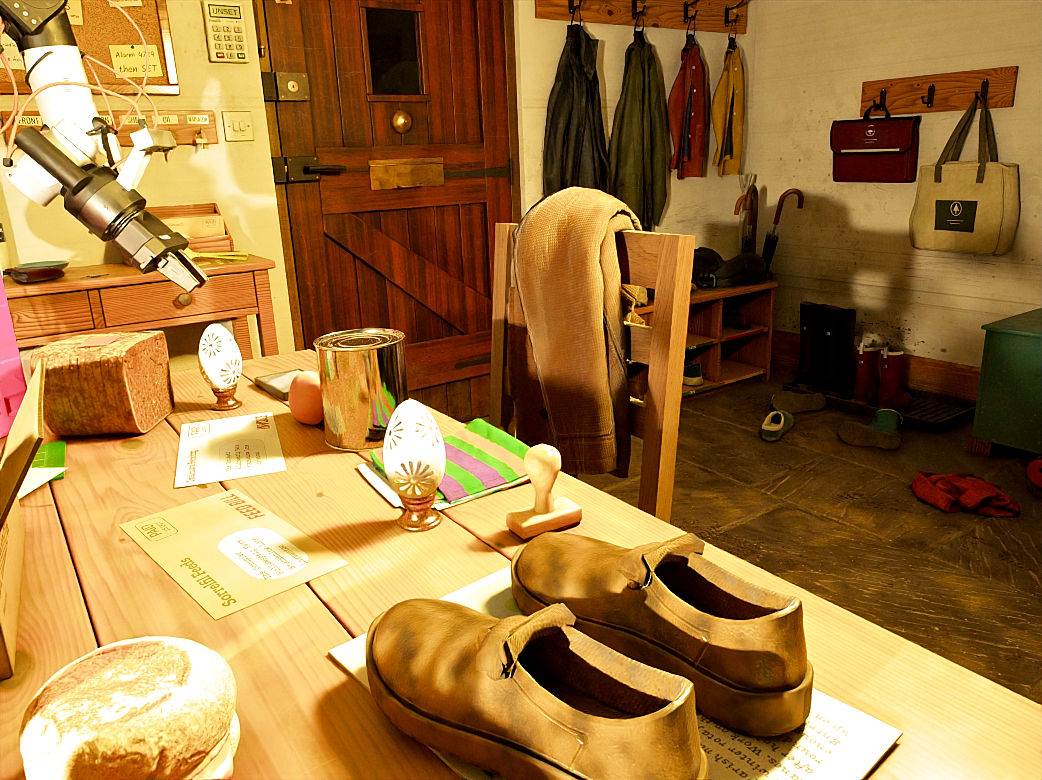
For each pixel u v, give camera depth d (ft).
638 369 11.009
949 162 9.877
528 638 1.297
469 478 2.488
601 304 3.575
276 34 8.113
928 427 9.619
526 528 2.131
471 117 9.692
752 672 1.342
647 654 1.513
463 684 1.324
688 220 11.998
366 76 8.798
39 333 6.383
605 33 10.373
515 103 9.923
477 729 1.311
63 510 2.466
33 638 1.792
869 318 11.348
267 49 8.093
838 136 10.881
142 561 2.125
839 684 1.535
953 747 1.365
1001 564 6.621
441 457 2.198
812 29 11.205
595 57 9.962
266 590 1.950
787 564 6.763
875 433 9.199
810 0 11.144
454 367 10.235
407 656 1.433
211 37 7.611
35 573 2.084
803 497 8.026
